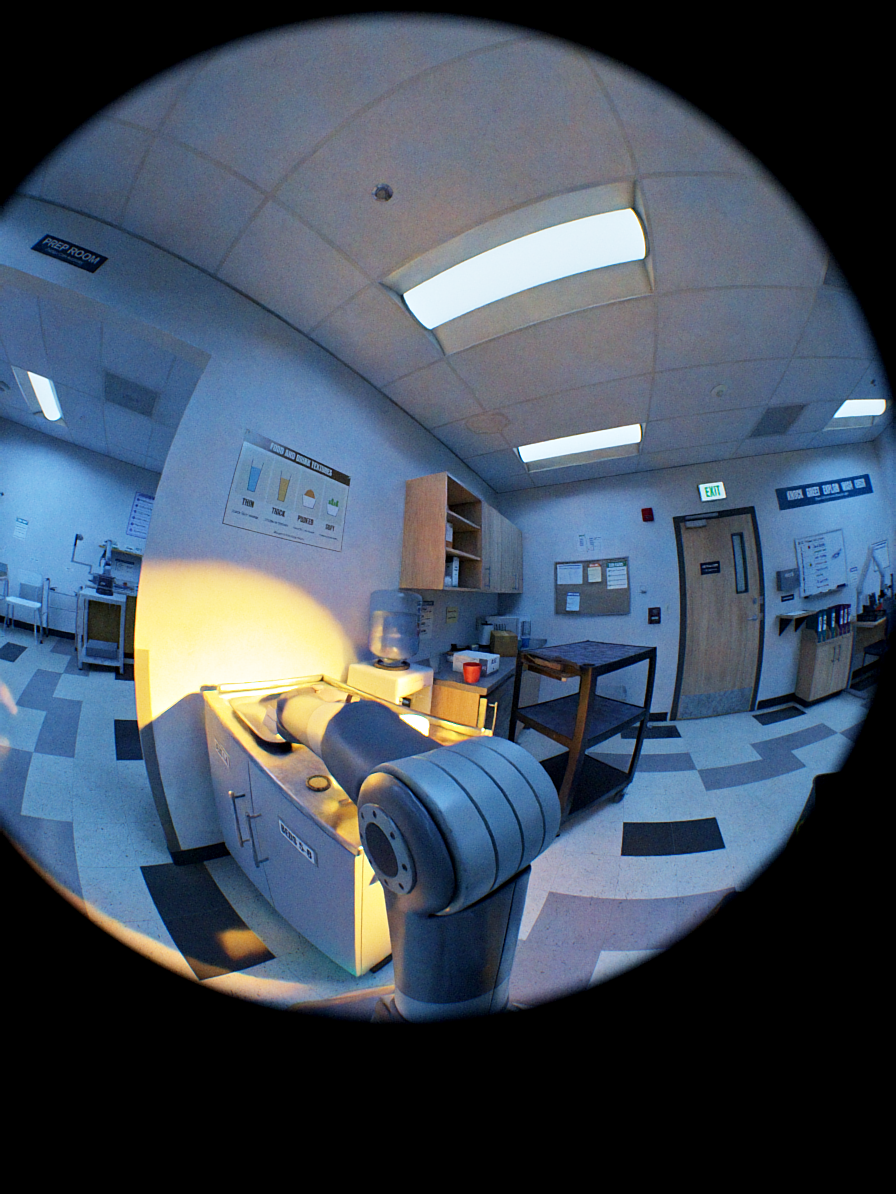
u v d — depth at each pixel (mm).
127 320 624
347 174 514
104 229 358
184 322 803
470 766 113
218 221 602
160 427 2161
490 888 54
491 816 81
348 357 1501
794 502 1077
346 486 1490
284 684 960
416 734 174
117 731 1036
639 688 1903
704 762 777
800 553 959
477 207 624
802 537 957
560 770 1188
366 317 1216
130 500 2993
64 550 2105
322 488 1360
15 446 1432
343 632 1354
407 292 1137
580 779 1039
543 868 545
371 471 1663
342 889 225
